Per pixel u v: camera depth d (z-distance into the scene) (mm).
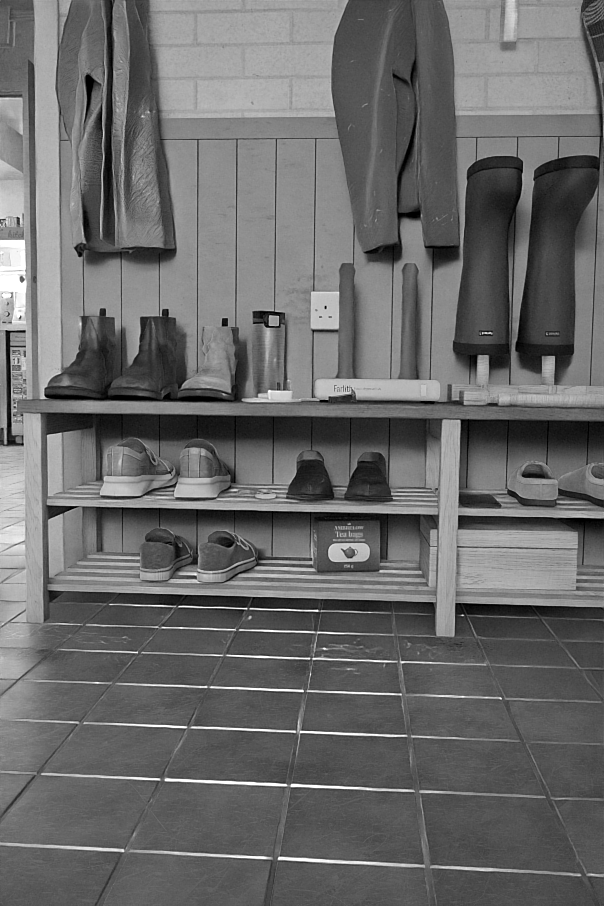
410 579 1769
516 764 1065
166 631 1615
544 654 1505
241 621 1698
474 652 1512
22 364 6095
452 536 1587
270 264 1952
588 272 1902
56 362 1996
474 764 1063
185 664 1427
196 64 1928
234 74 1924
